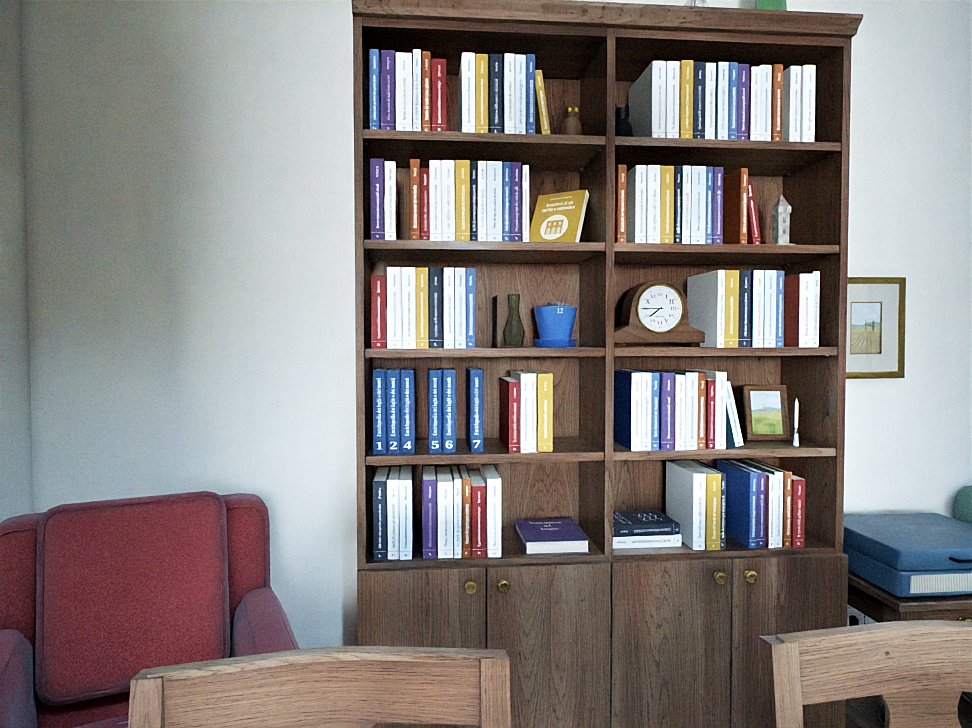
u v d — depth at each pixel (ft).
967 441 6.923
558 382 6.406
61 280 6.021
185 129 6.079
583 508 6.271
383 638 5.325
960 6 6.754
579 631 5.478
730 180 5.842
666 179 5.581
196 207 6.111
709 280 5.809
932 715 2.587
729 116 5.595
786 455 5.695
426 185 5.392
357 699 2.385
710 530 5.695
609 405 5.518
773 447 5.760
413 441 5.519
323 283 6.243
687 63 5.538
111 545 4.984
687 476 5.829
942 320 6.851
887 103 6.714
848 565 6.039
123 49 6.005
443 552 5.515
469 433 5.665
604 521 5.560
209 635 5.163
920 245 6.800
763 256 5.871
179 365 6.144
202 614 5.152
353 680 2.383
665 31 5.457
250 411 6.219
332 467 6.309
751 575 5.495
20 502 5.866
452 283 5.414
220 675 2.298
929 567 5.420
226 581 5.348
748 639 5.621
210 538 5.281
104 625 4.865
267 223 6.176
